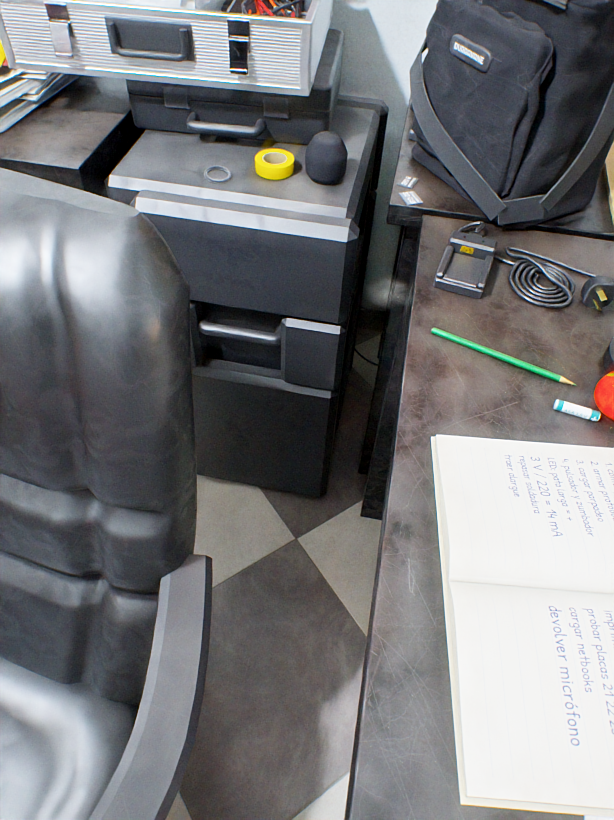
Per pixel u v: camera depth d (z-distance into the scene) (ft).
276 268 2.839
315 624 3.901
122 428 1.454
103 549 1.782
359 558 4.217
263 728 3.492
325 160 2.744
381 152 3.698
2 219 1.353
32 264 1.337
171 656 1.645
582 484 1.706
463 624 1.417
